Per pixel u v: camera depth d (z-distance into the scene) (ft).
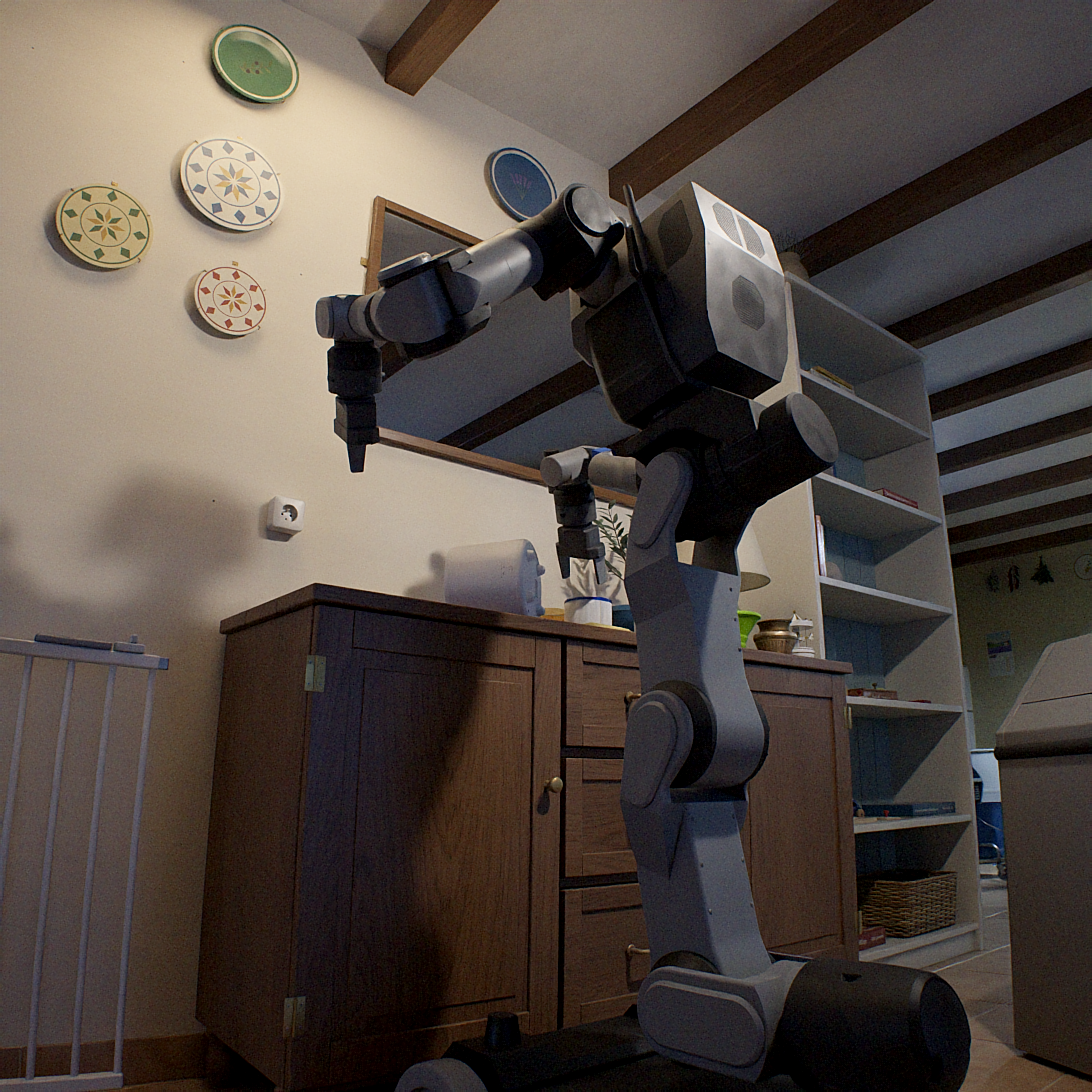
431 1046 4.204
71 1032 4.485
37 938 4.120
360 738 4.416
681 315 4.065
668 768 3.600
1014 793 5.399
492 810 4.776
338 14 7.252
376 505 6.536
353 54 7.446
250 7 6.886
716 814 3.742
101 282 5.634
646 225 4.397
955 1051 2.658
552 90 8.128
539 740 5.067
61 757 4.410
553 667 5.257
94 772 4.930
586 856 5.076
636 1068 3.673
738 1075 2.995
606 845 5.210
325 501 6.286
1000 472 17.892
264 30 6.808
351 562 6.298
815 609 7.873
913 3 6.472
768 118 8.373
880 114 8.208
